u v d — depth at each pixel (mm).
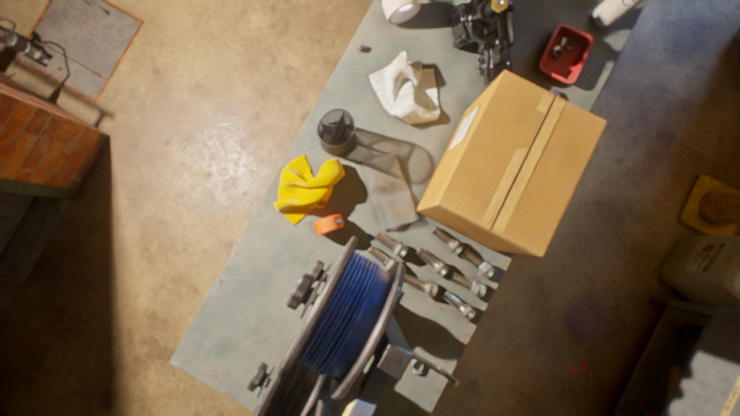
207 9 1988
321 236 1067
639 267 1916
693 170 1942
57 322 1902
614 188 1937
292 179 1035
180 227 1928
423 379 1046
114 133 1953
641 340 1897
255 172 1942
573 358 1892
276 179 1075
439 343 1051
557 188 793
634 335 1898
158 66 1972
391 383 1045
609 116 1957
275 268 1062
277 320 1054
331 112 989
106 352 1894
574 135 799
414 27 1099
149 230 1927
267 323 1054
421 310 1056
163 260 1919
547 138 798
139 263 1918
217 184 1939
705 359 1497
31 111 1483
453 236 1067
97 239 1924
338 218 1019
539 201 792
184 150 1949
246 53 1976
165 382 1886
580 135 799
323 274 864
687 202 1919
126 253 1921
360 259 606
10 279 1908
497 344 1896
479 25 966
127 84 1967
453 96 1088
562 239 1924
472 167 796
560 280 1913
